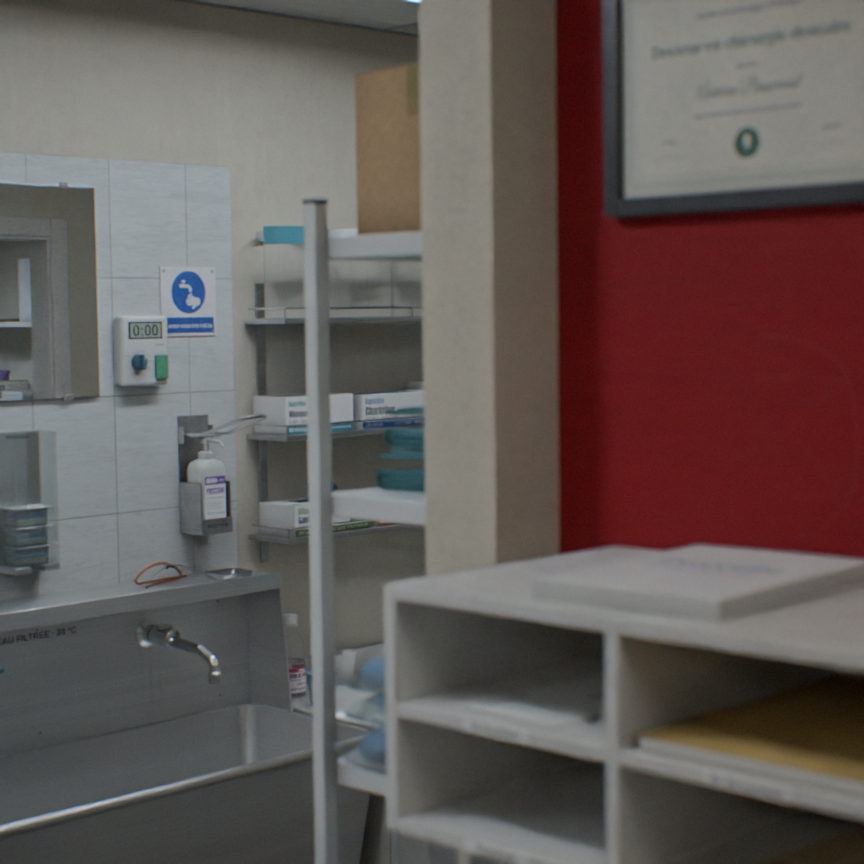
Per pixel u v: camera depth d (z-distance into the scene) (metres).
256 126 3.883
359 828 3.527
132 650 3.619
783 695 1.478
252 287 3.893
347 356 4.108
